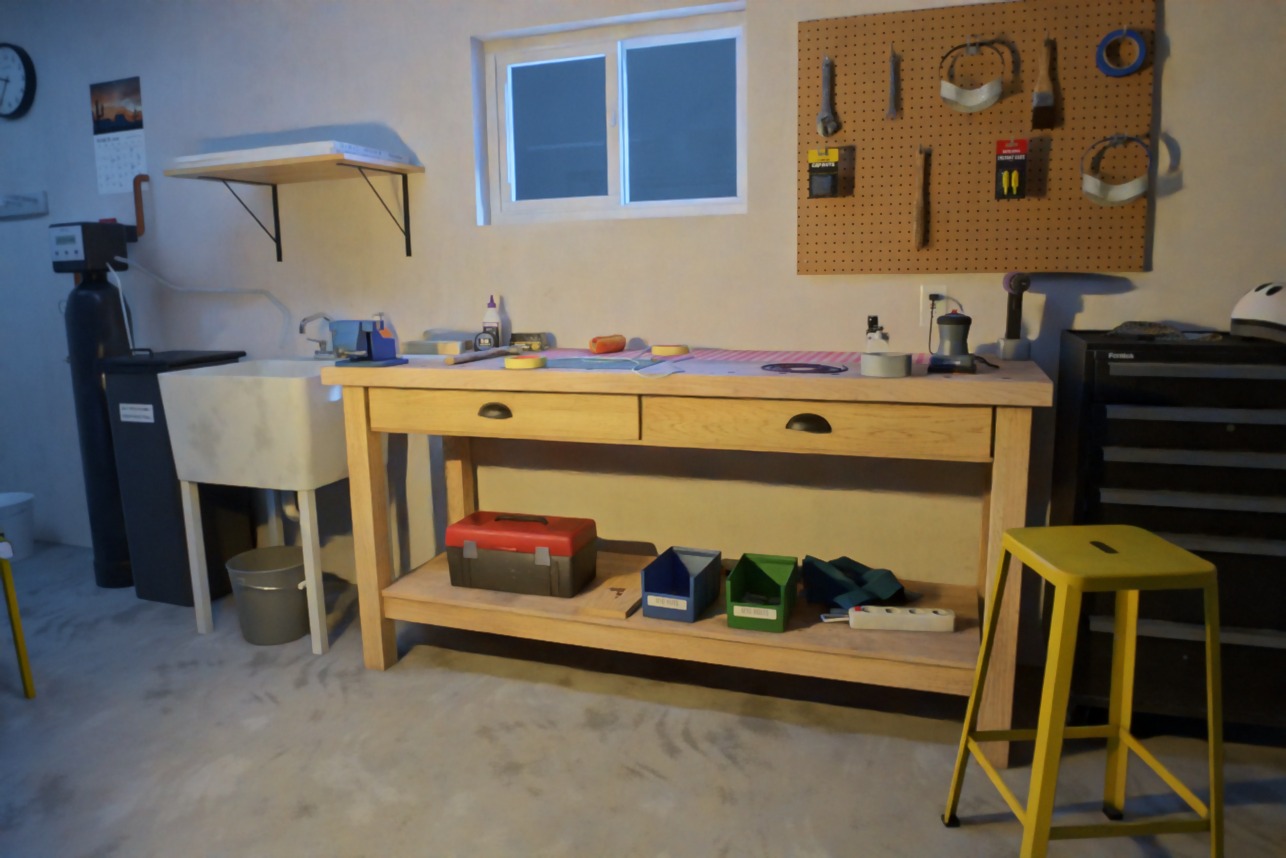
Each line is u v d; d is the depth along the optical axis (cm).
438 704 233.8
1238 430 179.7
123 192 337.4
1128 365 182.1
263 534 340.4
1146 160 216.1
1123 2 211.9
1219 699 138.7
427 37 281.4
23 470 385.3
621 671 252.0
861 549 260.2
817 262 248.6
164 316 340.0
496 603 240.0
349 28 290.7
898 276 243.9
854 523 259.6
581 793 192.0
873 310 247.8
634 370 211.9
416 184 291.5
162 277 337.2
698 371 207.4
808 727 218.2
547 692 239.9
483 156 287.8
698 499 275.4
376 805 188.1
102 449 317.2
